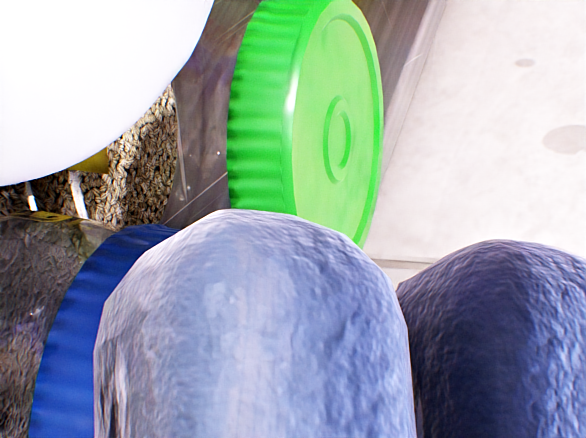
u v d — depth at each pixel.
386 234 0.361
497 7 0.430
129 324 0.065
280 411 0.061
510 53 0.409
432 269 0.078
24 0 0.170
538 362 0.071
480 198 0.363
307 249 0.066
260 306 0.062
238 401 0.060
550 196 0.358
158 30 0.192
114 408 0.066
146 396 0.062
